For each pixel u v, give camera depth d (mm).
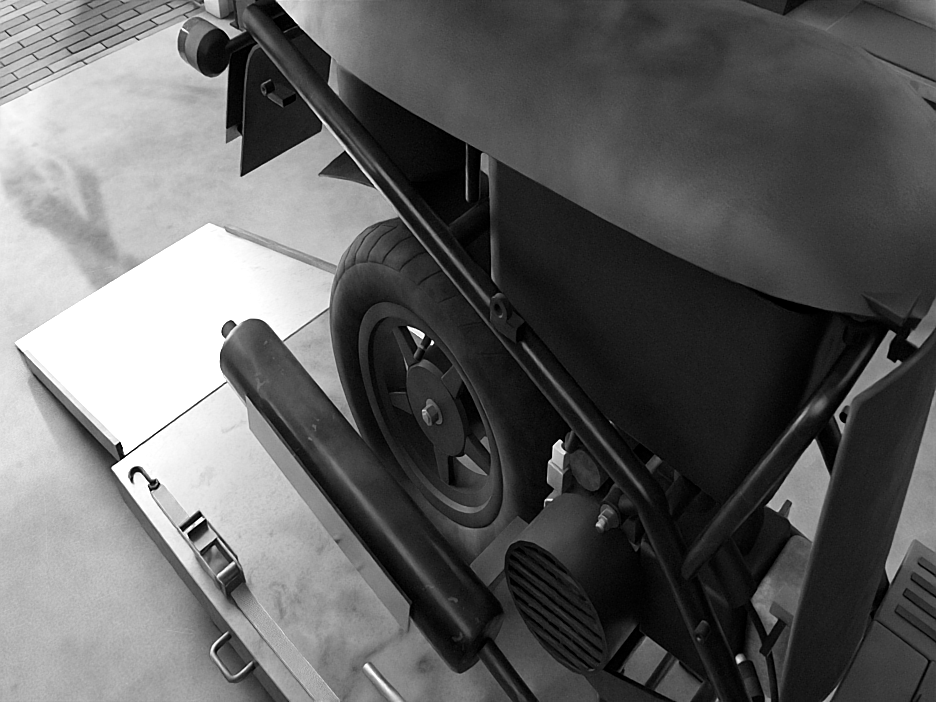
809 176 525
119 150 2403
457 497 1162
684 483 708
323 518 967
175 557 1268
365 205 2201
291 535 1285
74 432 1661
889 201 518
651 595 866
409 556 905
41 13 3123
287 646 1153
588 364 721
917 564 848
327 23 734
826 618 638
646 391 682
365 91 829
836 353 642
